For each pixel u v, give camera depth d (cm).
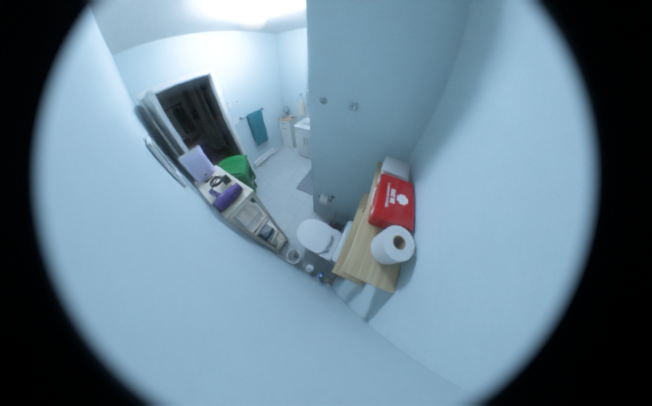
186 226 18.6
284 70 216.5
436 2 16.6
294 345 8.0
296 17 103.2
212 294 8.8
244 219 101.7
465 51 20.9
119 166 8.4
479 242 12.2
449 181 27.1
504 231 8.3
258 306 12.6
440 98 41.8
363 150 85.4
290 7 76.7
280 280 35.0
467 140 22.5
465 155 22.6
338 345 10.8
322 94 72.1
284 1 64.2
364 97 61.7
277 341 7.5
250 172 206.9
